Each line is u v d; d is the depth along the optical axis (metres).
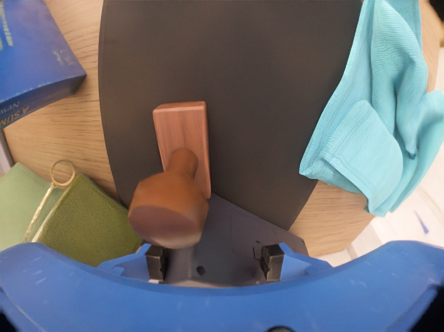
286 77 0.082
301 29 0.067
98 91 0.090
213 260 0.075
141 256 0.073
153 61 0.080
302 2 0.058
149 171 0.117
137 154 0.110
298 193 0.125
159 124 0.079
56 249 0.073
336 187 0.127
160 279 0.074
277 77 0.083
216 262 0.075
